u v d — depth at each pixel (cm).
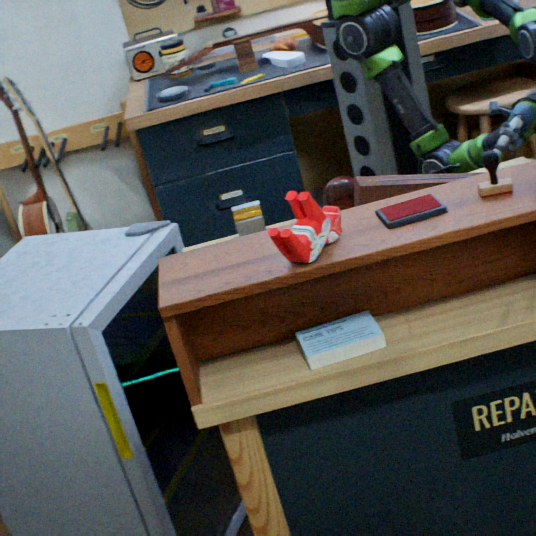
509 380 163.5
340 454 165.9
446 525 175.5
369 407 162.5
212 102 308.5
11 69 359.1
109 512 220.0
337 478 168.0
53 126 370.2
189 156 319.3
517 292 161.0
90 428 208.0
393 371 153.3
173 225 231.9
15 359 204.5
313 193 378.9
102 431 207.3
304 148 380.4
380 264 160.9
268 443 163.3
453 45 309.4
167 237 228.2
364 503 171.1
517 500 175.0
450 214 149.5
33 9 350.9
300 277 144.5
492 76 376.5
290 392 152.8
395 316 163.5
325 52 322.3
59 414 208.8
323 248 149.2
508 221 144.5
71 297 208.0
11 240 387.8
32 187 379.5
